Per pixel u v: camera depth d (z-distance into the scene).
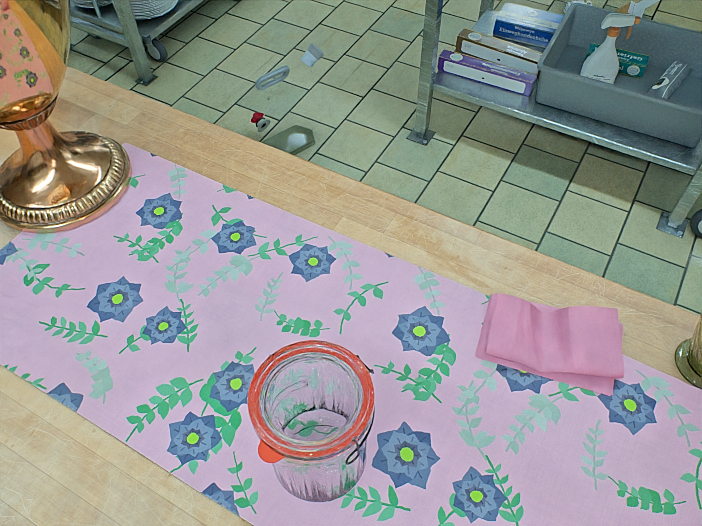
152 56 2.490
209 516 0.604
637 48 2.048
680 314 0.733
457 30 2.608
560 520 0.594
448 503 0.606
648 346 0.708
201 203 0.854
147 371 0.699
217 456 0.638
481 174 2.091
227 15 2.708
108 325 0.736
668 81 1.903
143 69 2.377
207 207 0.849
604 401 0.667
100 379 0.694
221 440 0.648
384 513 0.601
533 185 2.056
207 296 0.759
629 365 0.692
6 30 0.611
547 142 2.181
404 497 0.610
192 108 2.328
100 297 0.761
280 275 0.777
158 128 0.953
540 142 2.182
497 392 0.675
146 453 0.641
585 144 2.171
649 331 0.720
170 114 0.972
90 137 0.892
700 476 0.617
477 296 0.752
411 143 2.190
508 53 2.033
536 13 2.151
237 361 0.704
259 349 0.713
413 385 0.682
